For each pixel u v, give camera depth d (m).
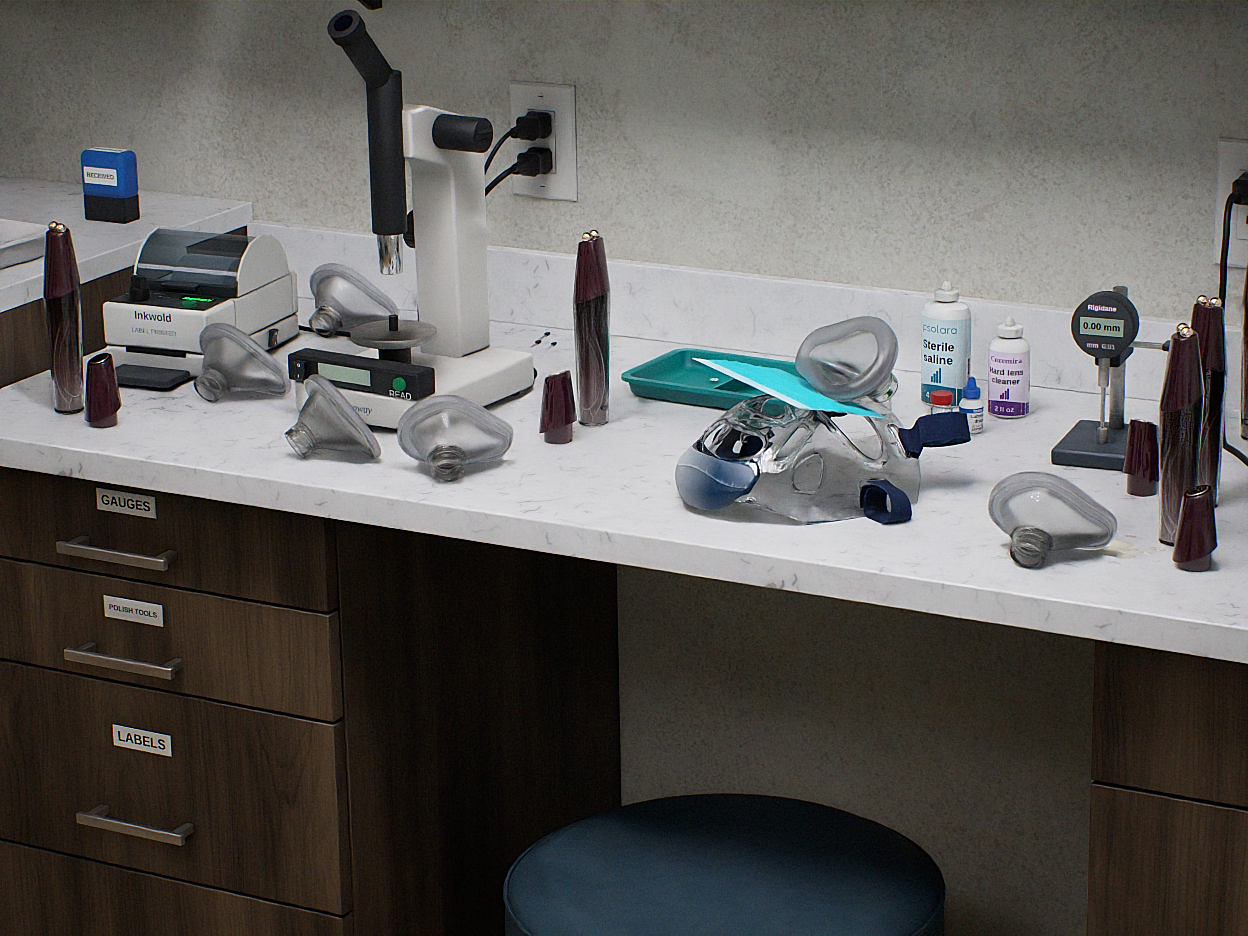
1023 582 2.607
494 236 3.448
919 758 3.370
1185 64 3.024
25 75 3.696
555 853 2.945
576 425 3.065
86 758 3.174
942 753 3.354
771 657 3.424
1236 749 2.571
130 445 3.027
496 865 3.328
